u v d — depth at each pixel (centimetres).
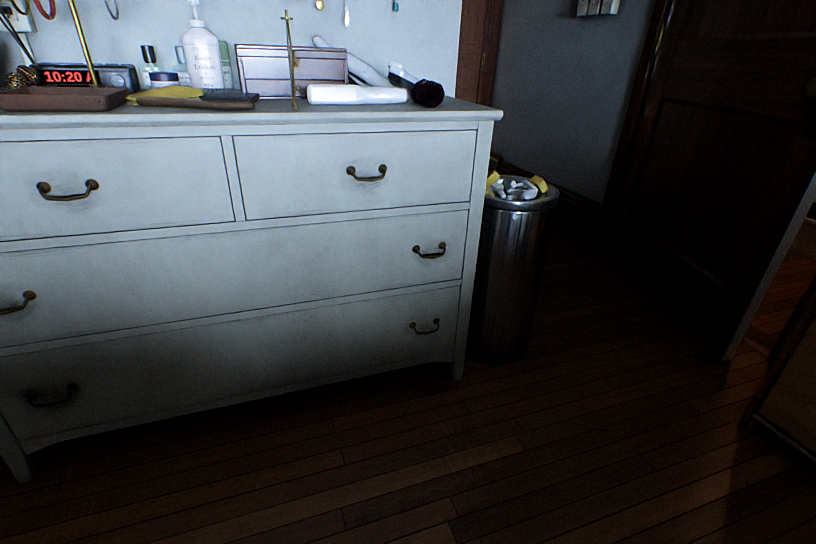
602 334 169.5
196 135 82.7
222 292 99.6
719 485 111.3
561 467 114.4
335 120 89.2
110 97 77.0
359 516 100.4
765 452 121.3
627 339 167.1
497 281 134.4
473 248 118.9
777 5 133.7
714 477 113.4
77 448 114.0
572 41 233.3
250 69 99.4
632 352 159.9
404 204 105.3
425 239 112.2
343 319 115.1
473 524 99.7
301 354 115.7
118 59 111.3
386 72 135.7
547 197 129.0
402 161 99.9
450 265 119.1
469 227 115.1
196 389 109.4
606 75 214.7
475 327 145.4
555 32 244.7
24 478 104.3
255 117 83.5
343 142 93.1
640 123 199.4
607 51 212.1
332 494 105.1
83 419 102.5
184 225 90.3
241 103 83.4
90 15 105.5
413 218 108.0
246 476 108.5
